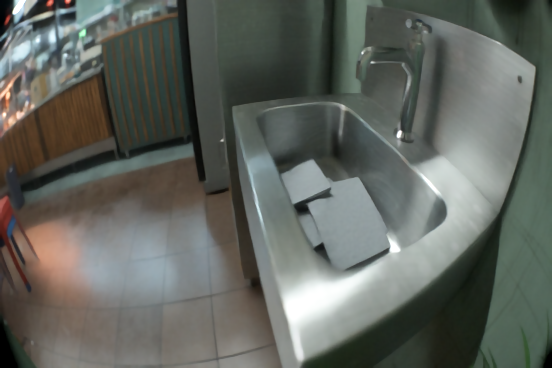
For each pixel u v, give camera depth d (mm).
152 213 1551
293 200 433
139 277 1138
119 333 857
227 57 639
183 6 1105
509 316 189
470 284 297
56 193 1673
